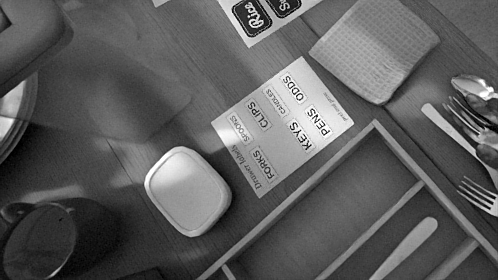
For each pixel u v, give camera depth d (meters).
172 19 0.595
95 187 0.525
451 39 0.544
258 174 0.509
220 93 0.551
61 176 0.534
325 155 0.510
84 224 0.435
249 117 0.535
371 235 0.433
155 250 0.493
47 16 0.314
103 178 0.528
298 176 0.505
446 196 0.435
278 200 0.498
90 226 0.441
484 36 1.323
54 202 0.436
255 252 0.476
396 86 0.520
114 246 0.493
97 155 0.539
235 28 0.581
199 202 0.463
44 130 0.558
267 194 0.502
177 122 0.543
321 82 0.541
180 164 0.479
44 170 0.539
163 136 0.539
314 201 0.488
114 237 0.482
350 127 0.518
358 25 0.551
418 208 0.475
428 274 0.452
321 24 0.570
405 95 0.525
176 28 0.590
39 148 0.550
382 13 0.551
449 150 0.498
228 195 0.463
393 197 0.481
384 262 0.451
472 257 0.453
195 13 0.595
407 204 0.477
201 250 0.488
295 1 0.585
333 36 0.549
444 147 0.499
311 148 0.513
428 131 0.507
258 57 0.563
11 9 0.319
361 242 0.432
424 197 0.478
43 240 0.475
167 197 0.468
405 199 0.441
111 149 0.540
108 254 0.487
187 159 0.480
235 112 0.538
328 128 0.519
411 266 0.456
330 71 0.542
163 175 0.477
